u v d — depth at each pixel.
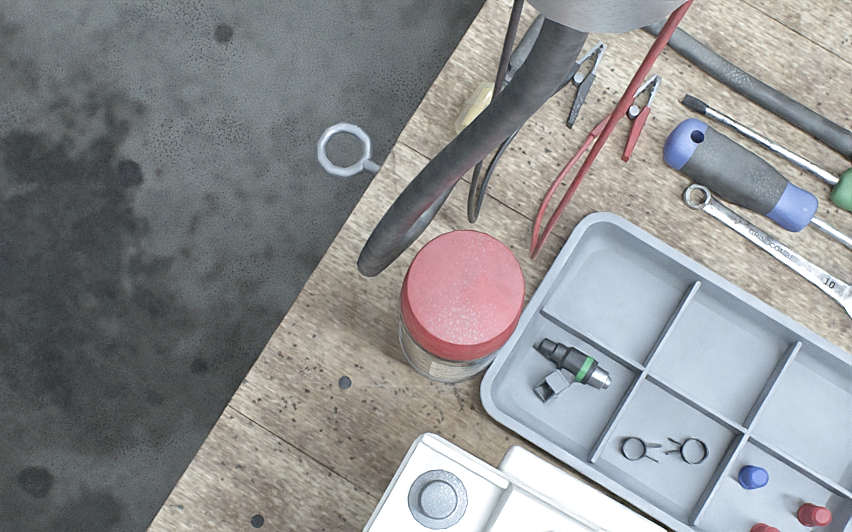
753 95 0.834
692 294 0.802
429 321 0.619
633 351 0.817
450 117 0.842
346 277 0.824
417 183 0.549
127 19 1.736
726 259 0.829
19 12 1.736
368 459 0.806
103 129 1.711
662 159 0.839
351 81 1.725
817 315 0.824
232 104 1.719
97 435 1.648
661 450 0.807
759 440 0.788
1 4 1.737
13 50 1.727
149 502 1.635
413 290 0.621
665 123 0.843
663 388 0.807
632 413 0.810
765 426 0.810
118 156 1.706
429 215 0.809
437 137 0.840
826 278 0.823
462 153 0.493
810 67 0.850
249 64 1.728
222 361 1.664
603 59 0.849
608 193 0.835
